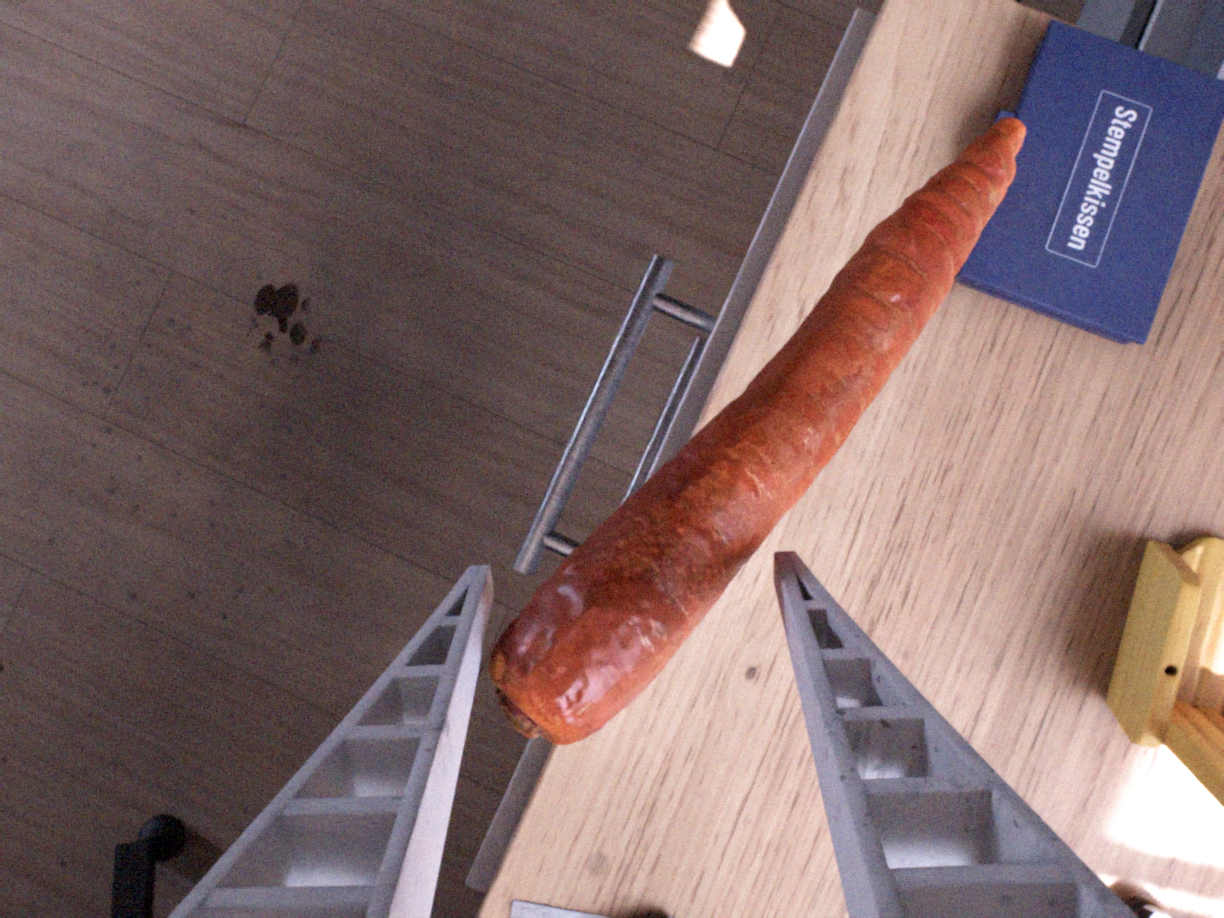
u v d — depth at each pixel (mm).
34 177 1202
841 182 410
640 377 1154
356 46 1196
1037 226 391
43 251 1195
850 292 200
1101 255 389
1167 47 857
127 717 1151
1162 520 395
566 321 1162
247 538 1160
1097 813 389
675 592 178
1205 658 385
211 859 1136
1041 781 390
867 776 145
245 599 1155
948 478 400
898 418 403
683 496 183
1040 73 395
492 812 1126
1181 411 398
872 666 155
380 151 1186
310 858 133
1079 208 391
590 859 395
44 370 1184
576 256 1167
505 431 1156
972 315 404
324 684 1144
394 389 1165
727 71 1175
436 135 1184
